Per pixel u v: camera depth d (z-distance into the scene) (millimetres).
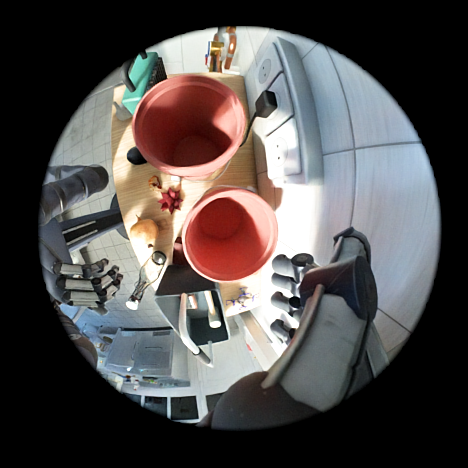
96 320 1014
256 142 310
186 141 265
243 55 169
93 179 163
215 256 271
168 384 762
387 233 72
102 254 911
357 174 95
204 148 288
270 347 394
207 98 134
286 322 324
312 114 108
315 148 125
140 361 779
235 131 158
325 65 51
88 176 144
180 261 317
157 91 85
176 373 843
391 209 65
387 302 64
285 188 245
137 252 311
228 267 242
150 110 102
